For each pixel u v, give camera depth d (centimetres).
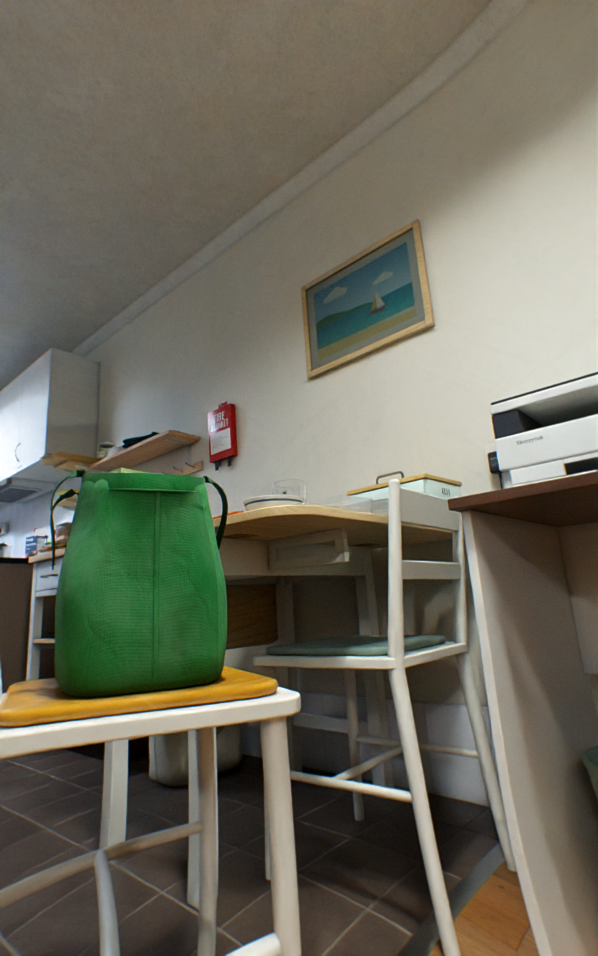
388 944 93.5
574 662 122.8
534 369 151.5
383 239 194.9
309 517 104.1
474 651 151.3
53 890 119.3
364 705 172.5
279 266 236.9
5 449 357.3
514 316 157.9
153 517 68.2
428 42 181.5
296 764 176.6
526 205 160.4
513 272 160.2
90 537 66.8
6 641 272.7
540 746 99.0
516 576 108.4
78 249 268.7
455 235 176.2
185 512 70.4
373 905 102.3
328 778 108.3
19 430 343.9
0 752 53.1
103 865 78.4
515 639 101.3
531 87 166.0
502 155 168.6
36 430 323.2
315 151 218.7
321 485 200.4
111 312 326.7
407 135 196.9
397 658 102.5
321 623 190.6
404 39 179.8
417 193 189.7
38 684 78.0
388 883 108.5
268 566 136.8
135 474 68.1
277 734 65.0
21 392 352.2
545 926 83.5
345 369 200.8
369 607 164.6
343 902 103.3
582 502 98.7
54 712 57.5
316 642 130.1
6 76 187.5
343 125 207.5
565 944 86.1
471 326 167.2
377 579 177.1
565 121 156.8
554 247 152.6
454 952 89.2
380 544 164.3
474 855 118.1
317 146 216.3
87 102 193.8
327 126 207.5
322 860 118.2
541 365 150.3
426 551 166.3
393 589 105.2
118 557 65.5
